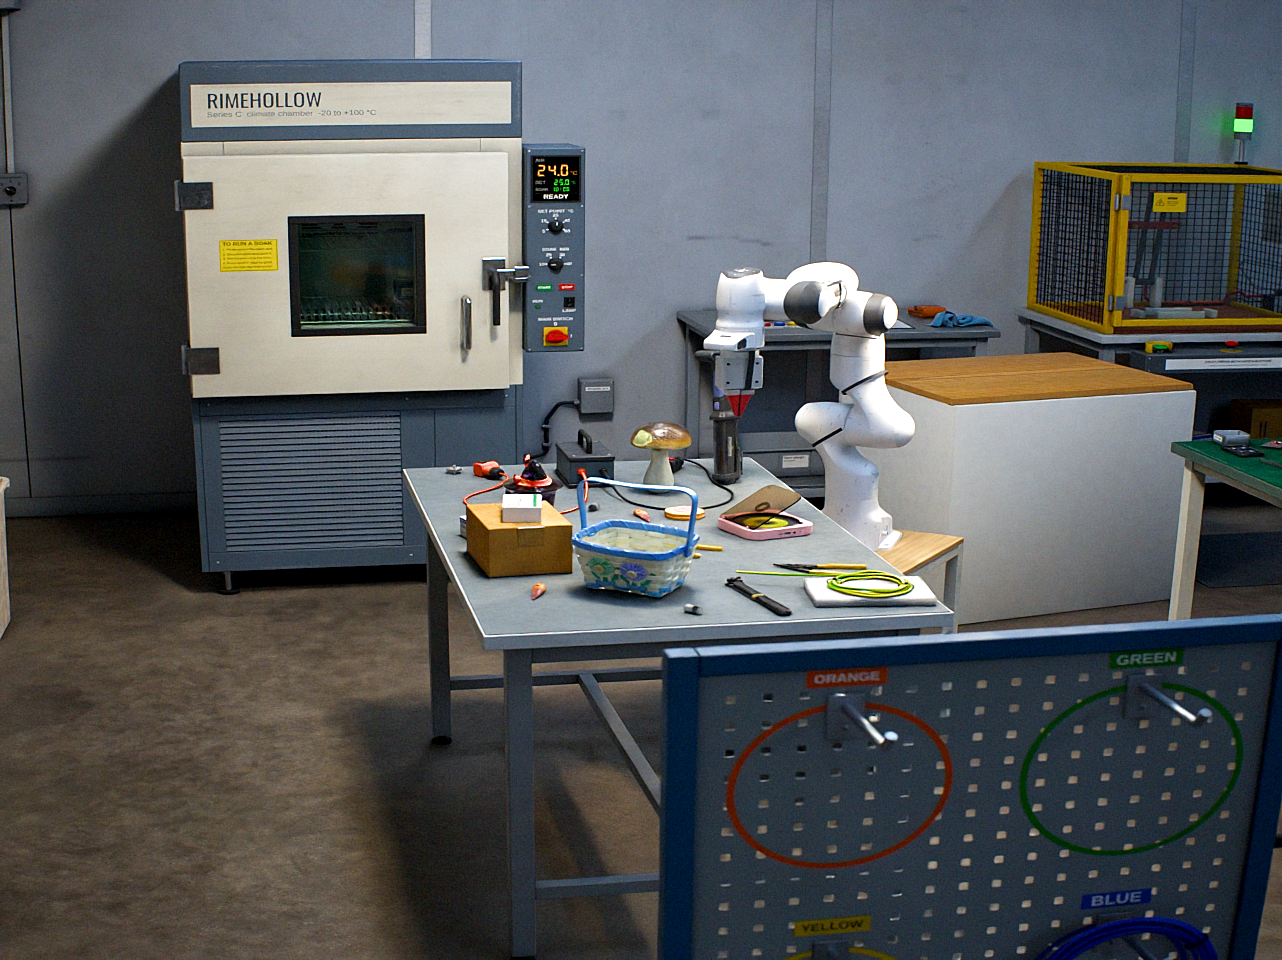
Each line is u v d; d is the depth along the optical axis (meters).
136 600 5.667
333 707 4.775
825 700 2.107
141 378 6.594
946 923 2.228
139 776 4.294
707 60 6.630
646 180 6.719
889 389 5.585
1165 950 2.304
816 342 6.394
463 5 6.417
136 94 6.302
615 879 3.414
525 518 3.522
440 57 6.457
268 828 4.020
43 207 6.356
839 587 3.373
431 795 4.218
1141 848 2.249
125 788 4.221
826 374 7.060
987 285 7.073
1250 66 7.008
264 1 6.289
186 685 4.920
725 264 6.864
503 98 5.410
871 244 6.943
